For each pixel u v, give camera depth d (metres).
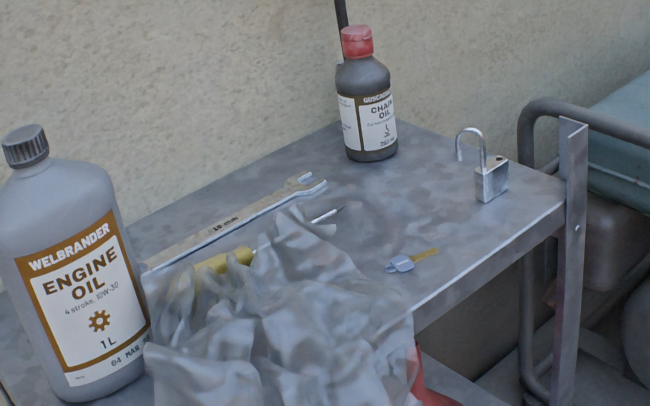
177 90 0.822
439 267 0.683
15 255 0.516
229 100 0.869
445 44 1.062
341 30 0.816
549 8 1.192
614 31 1.345
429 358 1.129
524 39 1.174
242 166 0.912
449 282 0.663
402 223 0.752
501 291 1.363
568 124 0.739
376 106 0.831
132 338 0.595
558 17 1.215
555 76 1.260
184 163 0.859
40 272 0.527
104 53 0.752
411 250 0.711
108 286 0.565
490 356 1.417
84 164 0.556
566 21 1.234
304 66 0.920
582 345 1.315
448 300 0.669
